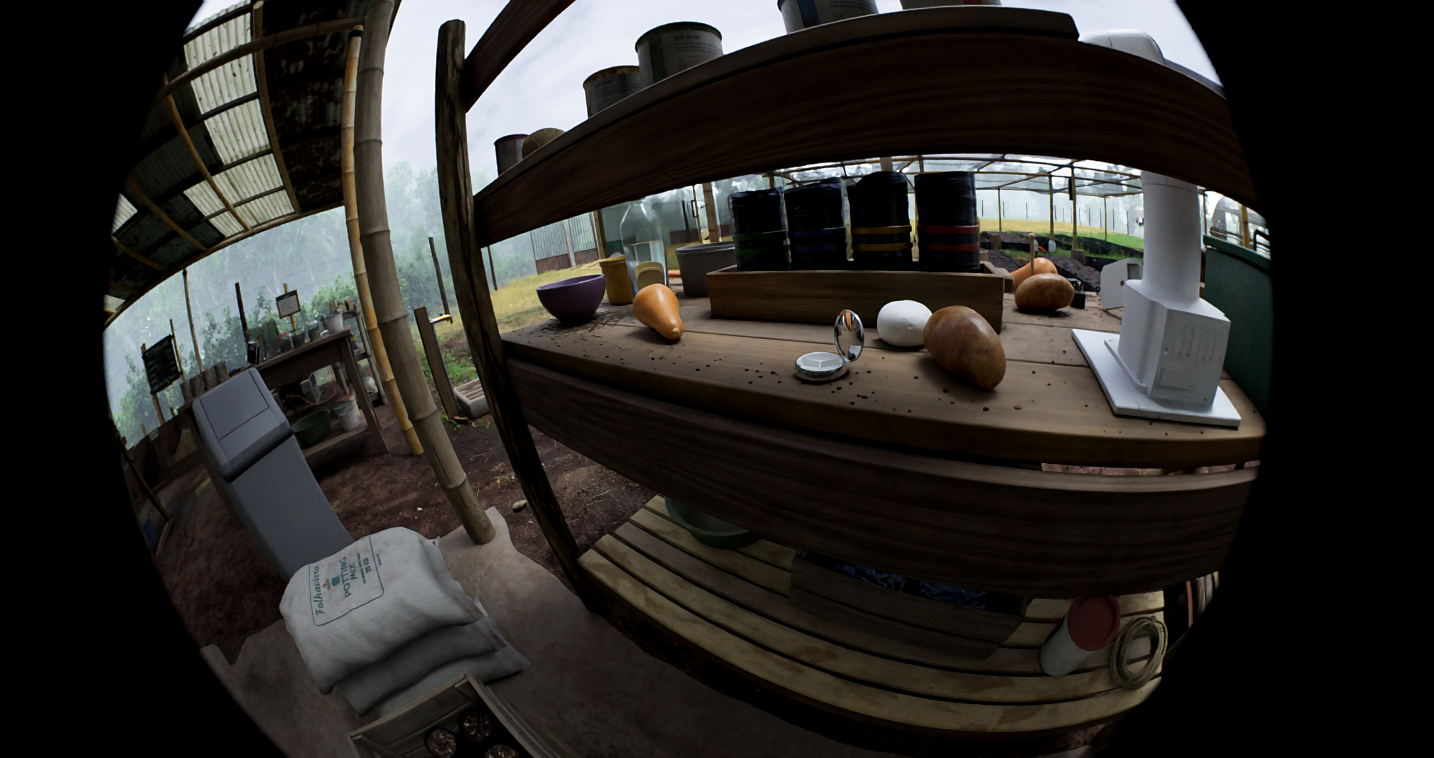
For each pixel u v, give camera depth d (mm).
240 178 1327
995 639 272
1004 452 186
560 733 421
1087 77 78
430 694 258
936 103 155
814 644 462
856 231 433
